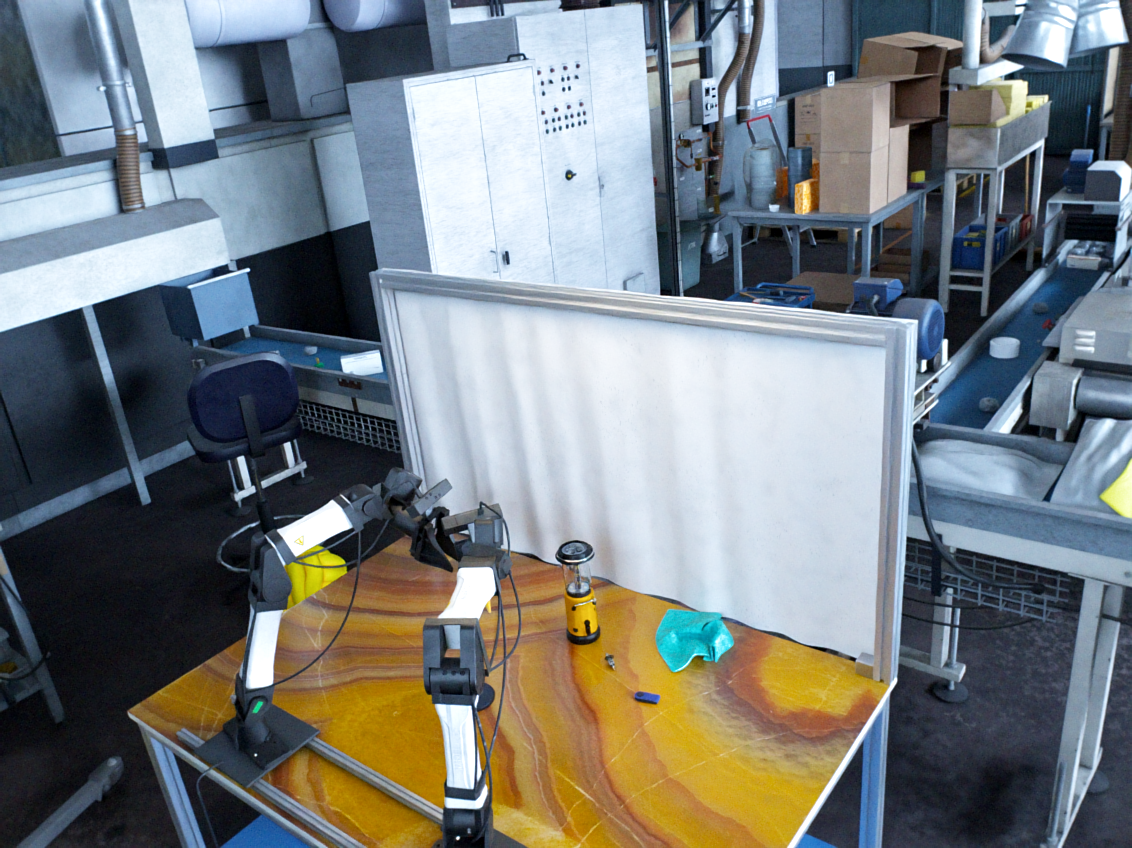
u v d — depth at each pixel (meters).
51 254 4.459
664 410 2.194
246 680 1.942
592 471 2.414
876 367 1.830
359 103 4.515
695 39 7.844
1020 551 2.192
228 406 3.653
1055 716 2.923
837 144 5.527
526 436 2.509
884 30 12.321
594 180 5.998
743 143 8.803
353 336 6.344
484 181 4.816
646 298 2.078
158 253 4.850
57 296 4.485
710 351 2.062
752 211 5.977
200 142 5.086
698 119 7.969
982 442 2.485
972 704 3.014
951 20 11.783
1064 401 3.079
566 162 5.748
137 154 4.850
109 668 3.699
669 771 1.870
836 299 6.061
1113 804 2.588
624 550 2.437
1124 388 3.005
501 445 2.597
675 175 6.678
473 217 4.797
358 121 4.565
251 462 4.003
